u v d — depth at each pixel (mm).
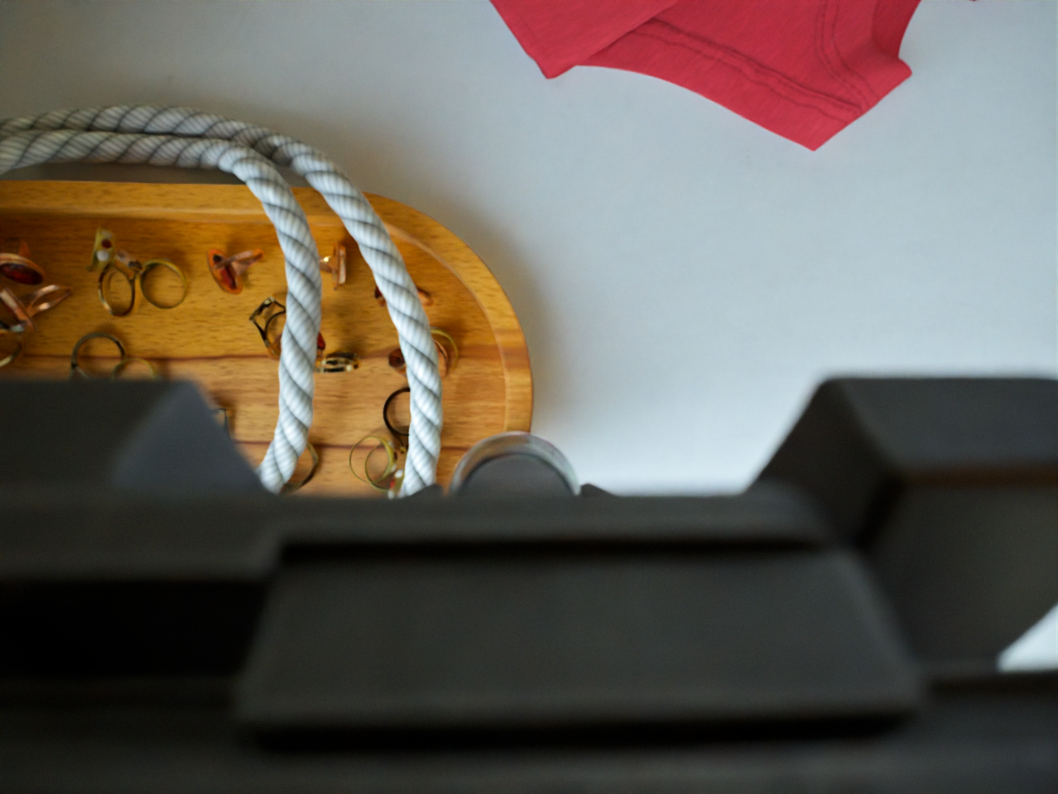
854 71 237
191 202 223
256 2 242
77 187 222
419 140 246
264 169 211
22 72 242
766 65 244
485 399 242
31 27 241
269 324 235
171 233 237
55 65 242
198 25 242
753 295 251
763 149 248
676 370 252
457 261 225
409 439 223
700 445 253
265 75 243
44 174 244
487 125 246
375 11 243
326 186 210
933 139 249
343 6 243
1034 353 254
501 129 246
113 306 238
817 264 251
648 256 249
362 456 242
